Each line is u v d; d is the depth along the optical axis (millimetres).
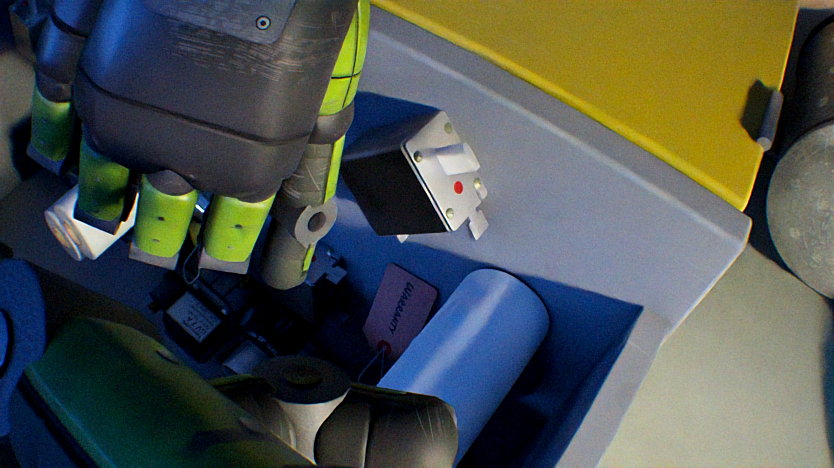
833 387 631
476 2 286
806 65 702
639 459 557
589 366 321
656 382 610
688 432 579
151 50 126
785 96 864
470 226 275
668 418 587
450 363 274
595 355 312
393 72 269
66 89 137
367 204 291
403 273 362
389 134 272
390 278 367
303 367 89
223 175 149
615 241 256
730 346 648
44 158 162
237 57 131
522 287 304
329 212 197
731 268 717
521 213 279
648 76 272
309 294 391
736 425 589
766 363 640
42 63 129
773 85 292
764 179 831
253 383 82
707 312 672
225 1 122
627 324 284
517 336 292
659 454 562
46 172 626
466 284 313
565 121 242
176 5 120
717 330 659
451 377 270
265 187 157
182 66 129
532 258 294
